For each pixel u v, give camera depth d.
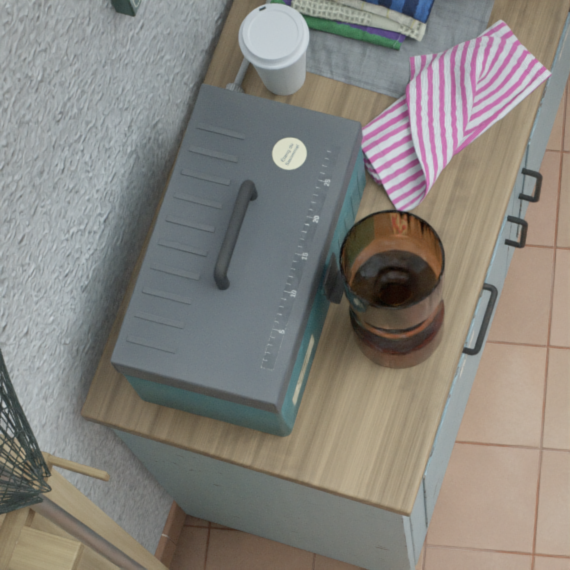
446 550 2.745
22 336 1.729
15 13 1.464
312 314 1.873
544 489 2.770
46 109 1.607
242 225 1.836
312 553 2.746
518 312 2.850
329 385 1.967
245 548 2.749
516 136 2.047
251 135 1.864
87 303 1.917
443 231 2.016
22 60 1.511
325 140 1.862
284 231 1.834
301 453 1.946
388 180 2.017
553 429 2.796
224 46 2.082
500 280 2.572
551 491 2.769
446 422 2.297
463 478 2.776
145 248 2.014
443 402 1.962
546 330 2.841
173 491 2.487
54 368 1.866
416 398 1.962
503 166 2.037
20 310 1.700
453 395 2.278
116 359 1.798
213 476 2.225
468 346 2.289
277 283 1.818
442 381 1.967
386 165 2.012
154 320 1.807
